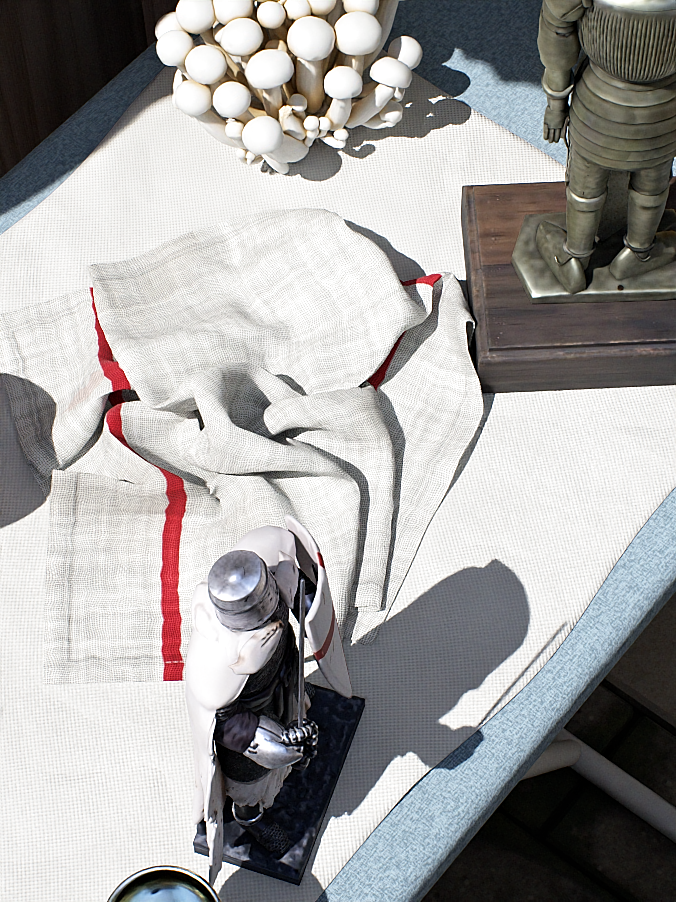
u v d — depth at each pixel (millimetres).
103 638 900
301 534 760
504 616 903
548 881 1761
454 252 1003
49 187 1029
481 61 1065
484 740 874
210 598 716
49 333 982
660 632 1877
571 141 862
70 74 1309
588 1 783
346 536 909
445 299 970
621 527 924
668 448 944
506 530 925
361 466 935
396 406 956
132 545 923
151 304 985
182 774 869
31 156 1041
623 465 940
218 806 777
